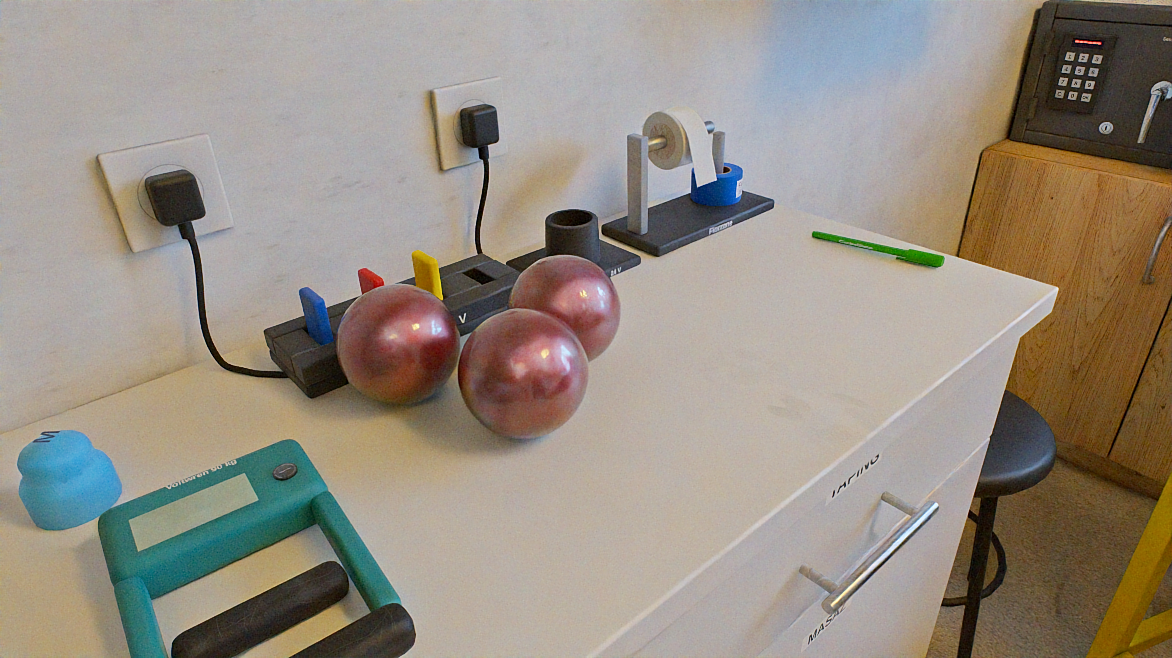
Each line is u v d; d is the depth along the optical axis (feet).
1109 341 5.350
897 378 2.076
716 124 3.484
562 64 2.783
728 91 3.456
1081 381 5.593
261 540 1.566
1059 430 5.848
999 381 2.674
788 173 4.019
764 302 2.489
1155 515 3.624
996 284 2.544
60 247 1.940
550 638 1.381
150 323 2.153
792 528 1.910
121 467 1.854
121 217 1.983
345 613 1.446
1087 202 5.149
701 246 2.904
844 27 3.878
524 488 1.738
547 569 1.524
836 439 1.854
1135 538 5.309
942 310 2.401
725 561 1.569
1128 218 4.997
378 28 2.282
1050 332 5.641
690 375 2.124
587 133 2.984
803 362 2.163
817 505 1.965
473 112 2.486
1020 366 5.907
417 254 2.333
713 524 1.618
